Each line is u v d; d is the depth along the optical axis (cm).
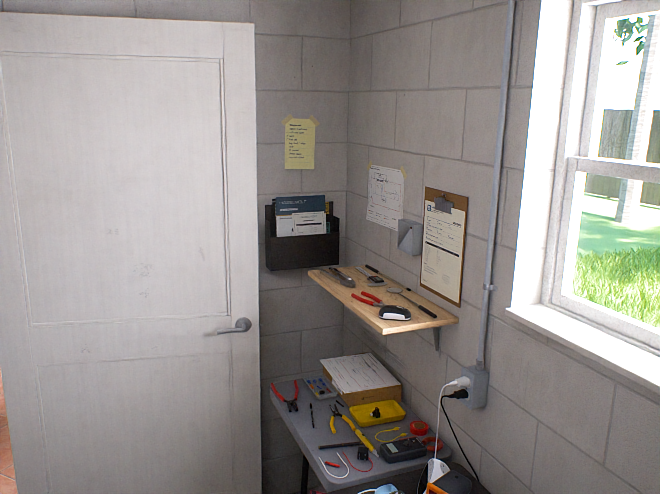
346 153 238.3
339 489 158.1
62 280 199.2
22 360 201.9
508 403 153.5
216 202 204.0
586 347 124.7
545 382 139.7
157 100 191.5
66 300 201.2
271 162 227.0
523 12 136.7
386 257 212.9
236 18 209.2
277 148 226.6
